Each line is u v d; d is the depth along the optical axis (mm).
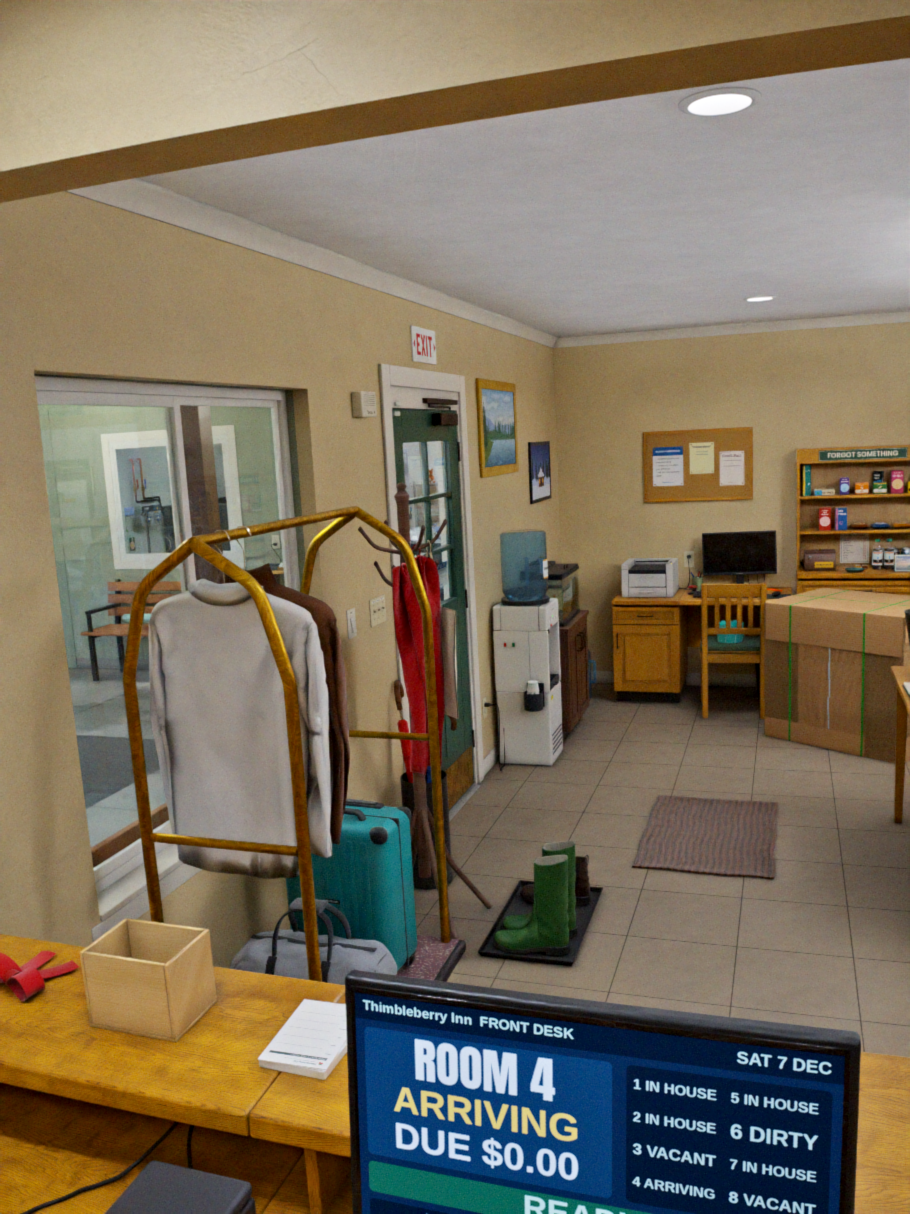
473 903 4084
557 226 3390
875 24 897
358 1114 1028
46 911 2292
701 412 7028
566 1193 959
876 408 6657
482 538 5605
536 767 5739
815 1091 875
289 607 2350
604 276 4523
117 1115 1459
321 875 2999
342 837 2947
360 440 3997
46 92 1172
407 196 2869
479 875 4347
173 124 1127
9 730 2183
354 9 1038
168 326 2744
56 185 1294
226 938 3045
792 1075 880
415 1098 1004
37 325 2255
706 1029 904
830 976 3375
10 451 2181
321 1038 1349
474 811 5107
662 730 6315
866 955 3494
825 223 3526
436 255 3809
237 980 1538
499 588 5941
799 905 3899
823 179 2883
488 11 995
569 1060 948
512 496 6214
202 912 2918
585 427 7308
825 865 4240
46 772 2295
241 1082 1283
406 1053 1004
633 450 7227
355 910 2973
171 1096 1260
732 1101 900
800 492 6899
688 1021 911
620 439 7243
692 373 7000
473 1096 983
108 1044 1380
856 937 3623
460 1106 989
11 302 2176
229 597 2384
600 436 7285
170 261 2748
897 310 6416
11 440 2183
